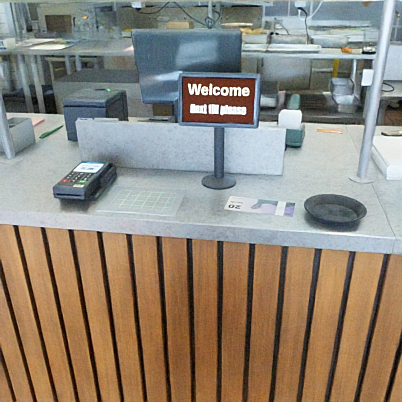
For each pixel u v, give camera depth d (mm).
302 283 972
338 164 1215
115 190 1067
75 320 1139
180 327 1090
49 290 1107
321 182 1105
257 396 1153
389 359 1026
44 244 1047
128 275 1043
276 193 1049
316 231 885
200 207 986
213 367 1132
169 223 931
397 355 1040
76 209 983
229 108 1001
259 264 968
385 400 1109
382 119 2757
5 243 1062
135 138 1166
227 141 1127
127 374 1198
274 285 986
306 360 1077
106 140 1182
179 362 1145
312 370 1081
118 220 949
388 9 935
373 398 1089
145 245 996
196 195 1043
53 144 1396
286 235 897
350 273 956
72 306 1118
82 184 995
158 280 1035
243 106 994
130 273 1042
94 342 1164
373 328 1005
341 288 961
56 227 985
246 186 1087
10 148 1246
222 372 1135
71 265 1058
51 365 1233
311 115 2834
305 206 943
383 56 977
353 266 932
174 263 1005
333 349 1064
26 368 1268
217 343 1101
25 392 1307
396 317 971
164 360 1153
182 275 1017
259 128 1099
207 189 1074
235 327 1060
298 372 1092
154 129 1145
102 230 968
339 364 1058
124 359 1174
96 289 1079
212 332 1079
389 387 1088
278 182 1108
